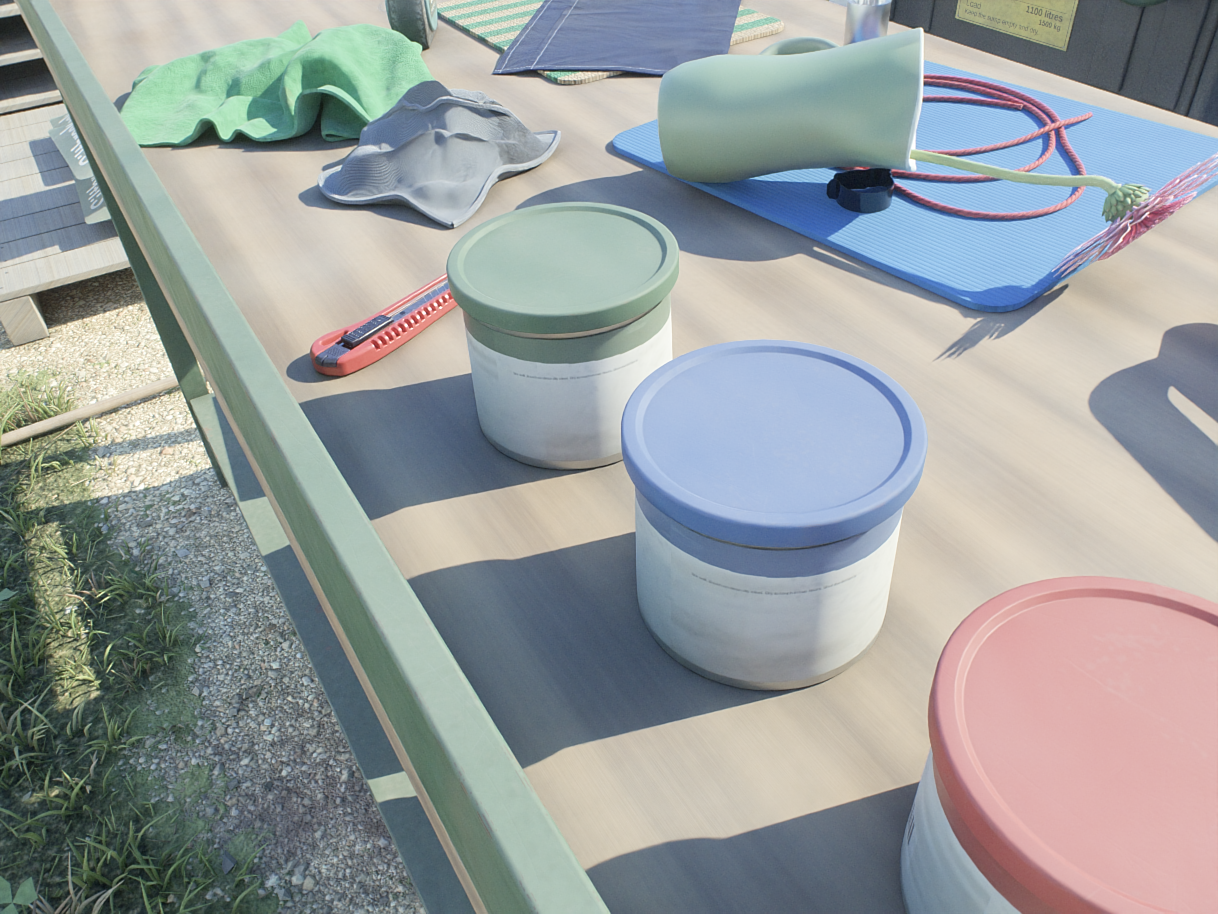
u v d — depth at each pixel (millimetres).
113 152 531
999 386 462
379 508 418
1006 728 229
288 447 324
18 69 3328
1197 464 414
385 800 1070
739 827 299
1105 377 463
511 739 327
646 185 649
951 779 221
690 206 623
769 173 608
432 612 372
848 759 315
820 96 561
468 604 374
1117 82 2591
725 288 543
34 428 1927
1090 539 384
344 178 647
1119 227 467
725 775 313
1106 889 198
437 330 525
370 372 498
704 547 302
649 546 328
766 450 310
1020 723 230
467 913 971
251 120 748
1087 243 483
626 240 422
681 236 592
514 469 434
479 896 289
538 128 734
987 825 210
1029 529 389
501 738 235
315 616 1280
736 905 281
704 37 858
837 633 323
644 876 289
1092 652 244
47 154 2734
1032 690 237
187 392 1663
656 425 323
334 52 762
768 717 329
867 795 305
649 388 336
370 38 808
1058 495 403
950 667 241
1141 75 2541
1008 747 225
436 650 255
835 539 287
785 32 877
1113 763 221
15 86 3195
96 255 2252
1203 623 249
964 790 216
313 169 697
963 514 398
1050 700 234
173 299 551
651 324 404
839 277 546
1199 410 441
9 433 1915
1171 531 385
